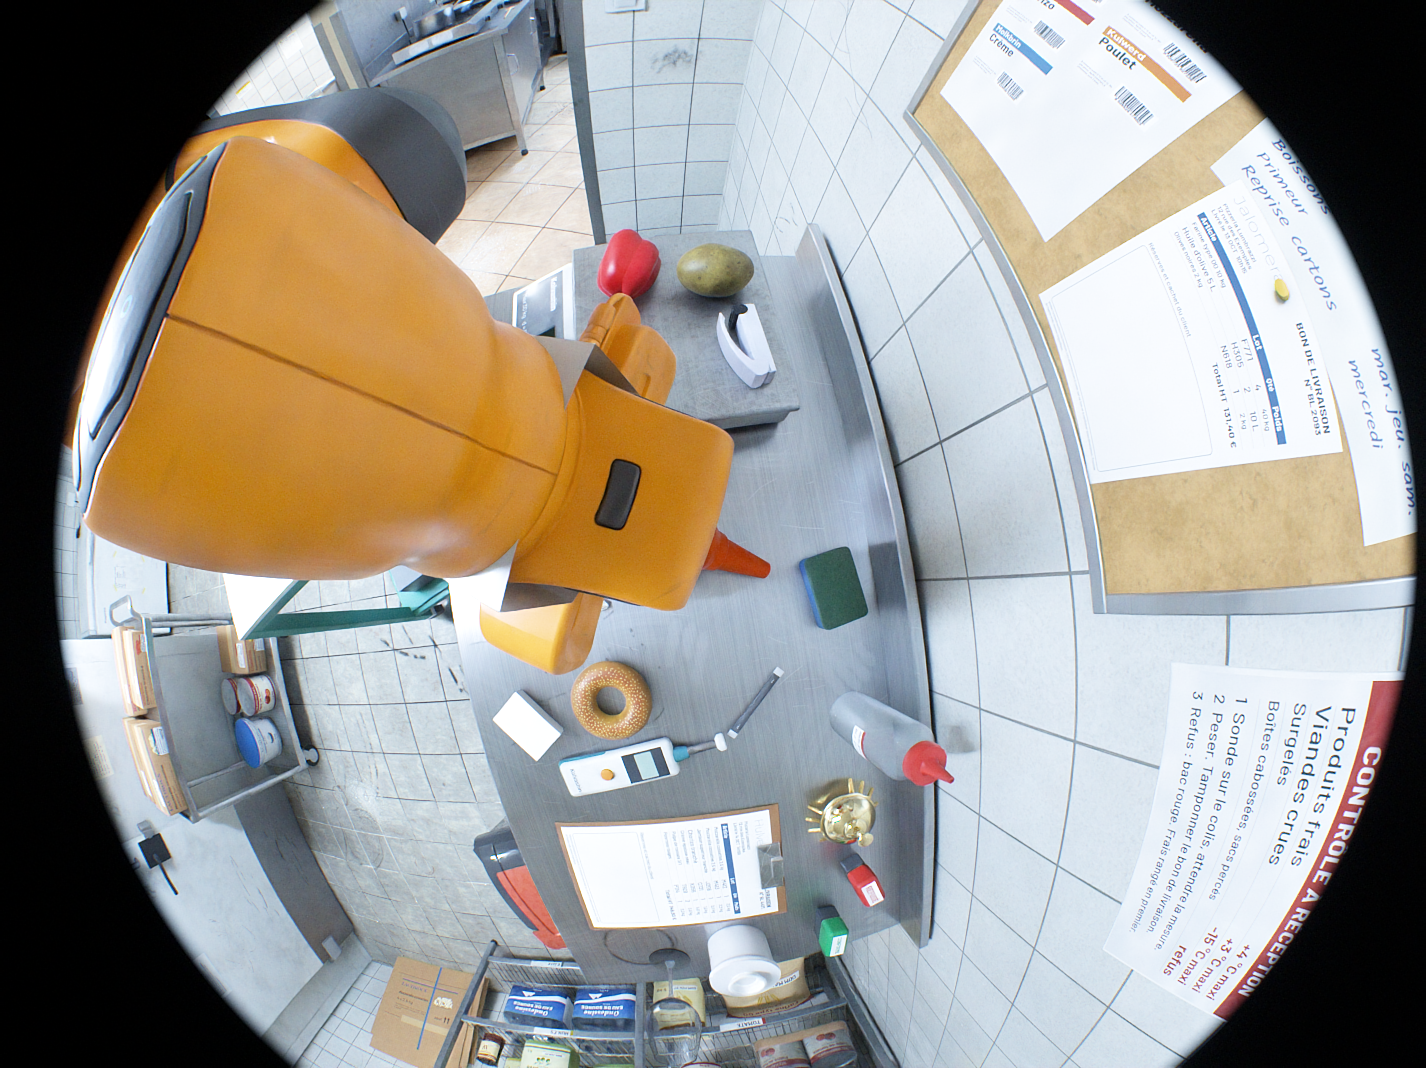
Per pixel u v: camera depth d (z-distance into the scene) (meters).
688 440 0.140
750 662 0.562
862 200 0.440
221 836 0.470
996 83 0.155
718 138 0.851
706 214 1.188
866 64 0.284
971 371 0.361
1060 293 0.218
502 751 0.504
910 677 0.518
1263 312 0.066
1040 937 0.254
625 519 0.137
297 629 0.568
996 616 0.388
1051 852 0.279
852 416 0.571
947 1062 0.321
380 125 0.054
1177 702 0.170
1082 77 0.084
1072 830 0.257
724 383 0.498
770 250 0.825
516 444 0.102
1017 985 0.256
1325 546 0.055
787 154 0.593
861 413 0.544
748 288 0.514
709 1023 1.065
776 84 0.514
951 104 0.214
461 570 0.115
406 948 1.048
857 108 0.352
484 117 1.115
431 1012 0.743
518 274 1.436
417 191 0.085
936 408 0.434
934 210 0.325
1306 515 0.068
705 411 0.492
